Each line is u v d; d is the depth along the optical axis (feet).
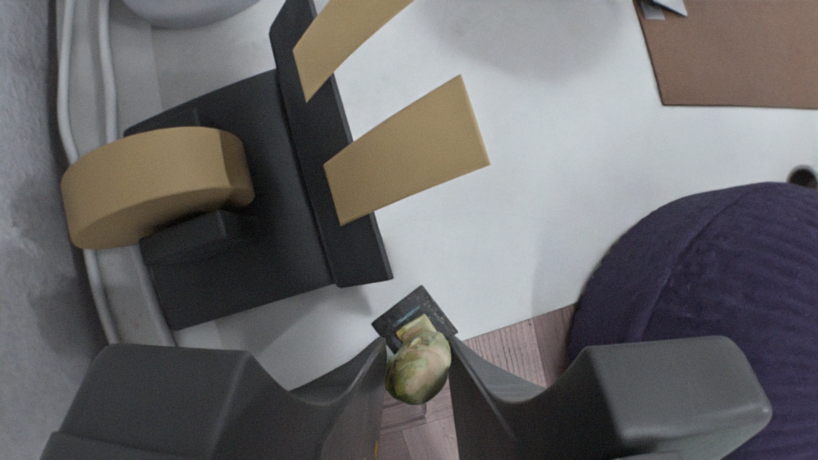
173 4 0.595
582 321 0.665
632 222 0.723
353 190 0.431
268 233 0.625
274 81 0.609
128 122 0.659
